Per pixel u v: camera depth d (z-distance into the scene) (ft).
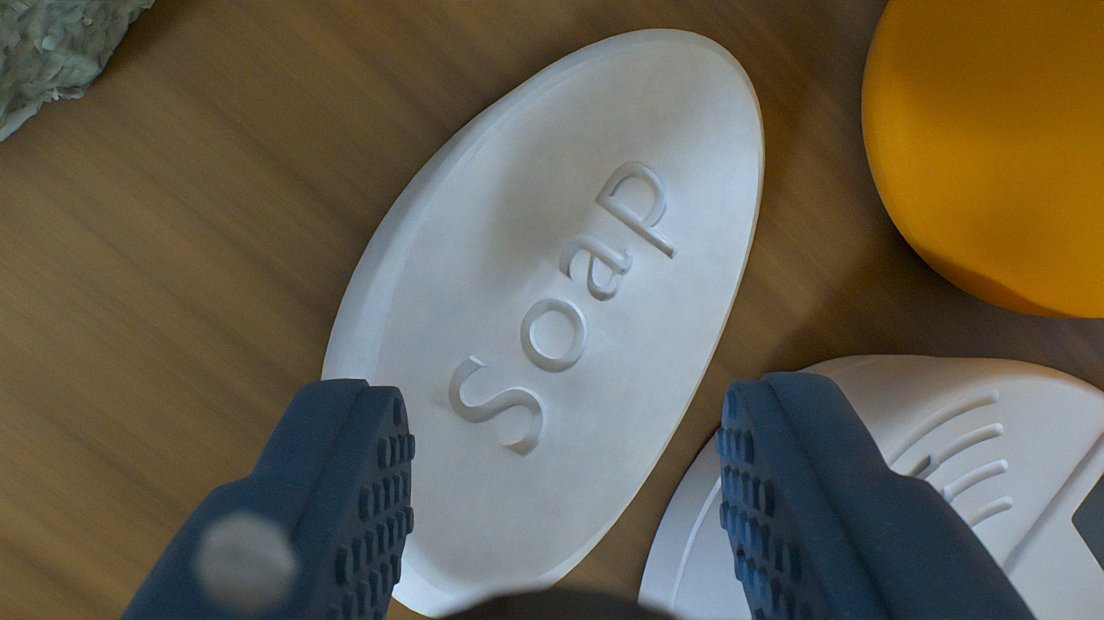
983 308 0.656
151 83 0.454
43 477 0.427
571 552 0.417
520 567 0.401
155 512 0.444
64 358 0.433
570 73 0.437
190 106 0.460
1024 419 0.501
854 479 0.232
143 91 0.452
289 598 0.200
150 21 0.455
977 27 0.493
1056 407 0.511
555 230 0.440
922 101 0.528
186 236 0.456
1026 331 0.671
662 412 0.456
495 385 0.419
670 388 0.460
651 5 0.565
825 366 0.574
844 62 0.620
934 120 0.522
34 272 0.430
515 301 0.430
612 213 0.454
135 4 0.414
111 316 0.442
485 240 0.427
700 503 0.519
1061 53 0.444
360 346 0.401
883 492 0.226
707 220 0.464
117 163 0.446
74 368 0.434
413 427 0.395
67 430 0.432
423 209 0.419
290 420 0.279
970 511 0.483
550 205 0.439
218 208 0.463
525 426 0.422
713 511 0.507
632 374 0.452
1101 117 0.432
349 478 0.247
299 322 0.475
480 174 0.427
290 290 0.474
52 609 0.426
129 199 0.447
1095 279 0.495
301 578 0.207
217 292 0.460
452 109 0.513
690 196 0.460
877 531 0.210
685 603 0.494
